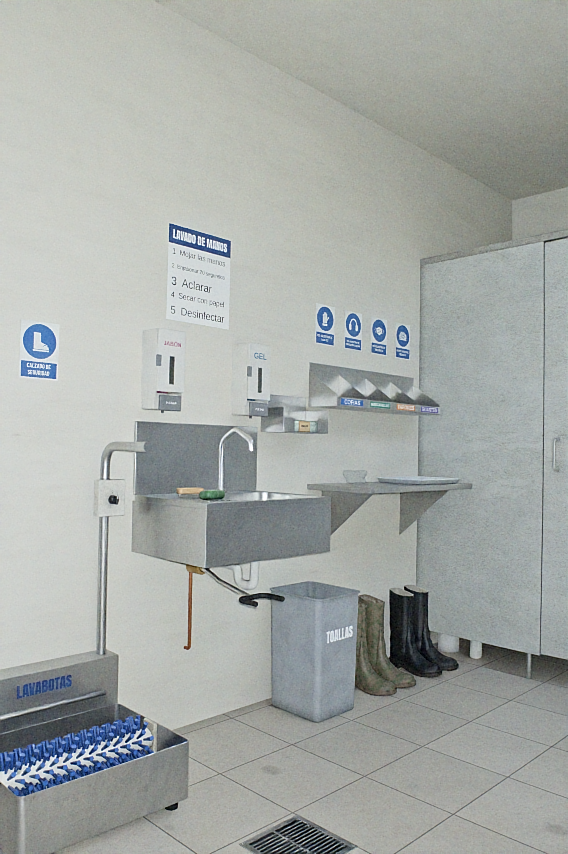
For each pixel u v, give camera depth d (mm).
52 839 1672
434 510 3576
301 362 3039
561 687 3061
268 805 2001
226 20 2612
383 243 3468
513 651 3623
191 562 2173
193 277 2618
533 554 3186
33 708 2038
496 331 3362
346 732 2544
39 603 2177
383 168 3476
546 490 3154
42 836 1654
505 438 3309
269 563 2892
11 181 2120
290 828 1880
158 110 2510
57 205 2230
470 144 3651
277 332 2936
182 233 2582
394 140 3545
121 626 2388
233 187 2766
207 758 2303
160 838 1811
